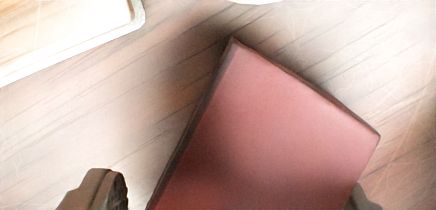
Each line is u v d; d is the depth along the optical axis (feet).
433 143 0.514
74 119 0.540
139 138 0.538
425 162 0.519
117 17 0.447
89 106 0.536
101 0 0.445
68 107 0.538
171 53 0.518
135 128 0.537
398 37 0.497
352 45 0.502
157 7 0.510
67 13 0.450
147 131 0.536
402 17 0.493
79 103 0.536
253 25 0.506
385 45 0.499
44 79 0.534
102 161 0.547
